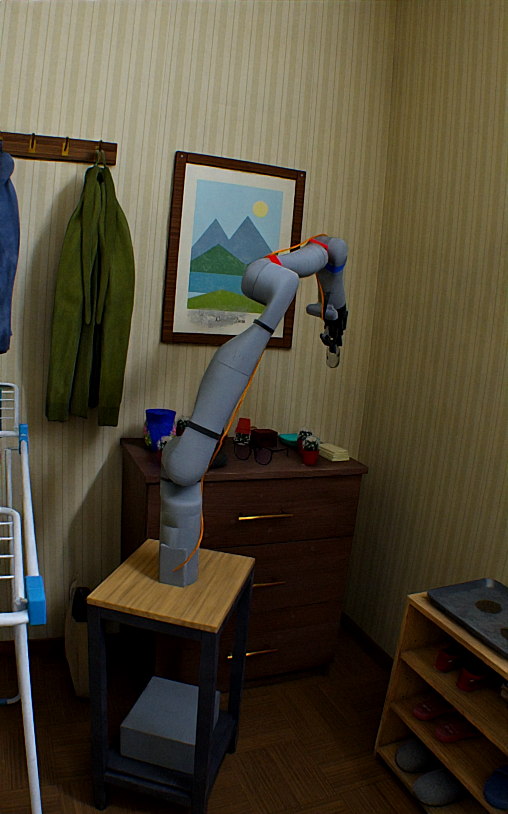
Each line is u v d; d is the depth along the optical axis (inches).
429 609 55.86
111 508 77.33
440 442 72.08
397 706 59.88
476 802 53.37
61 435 73.00
